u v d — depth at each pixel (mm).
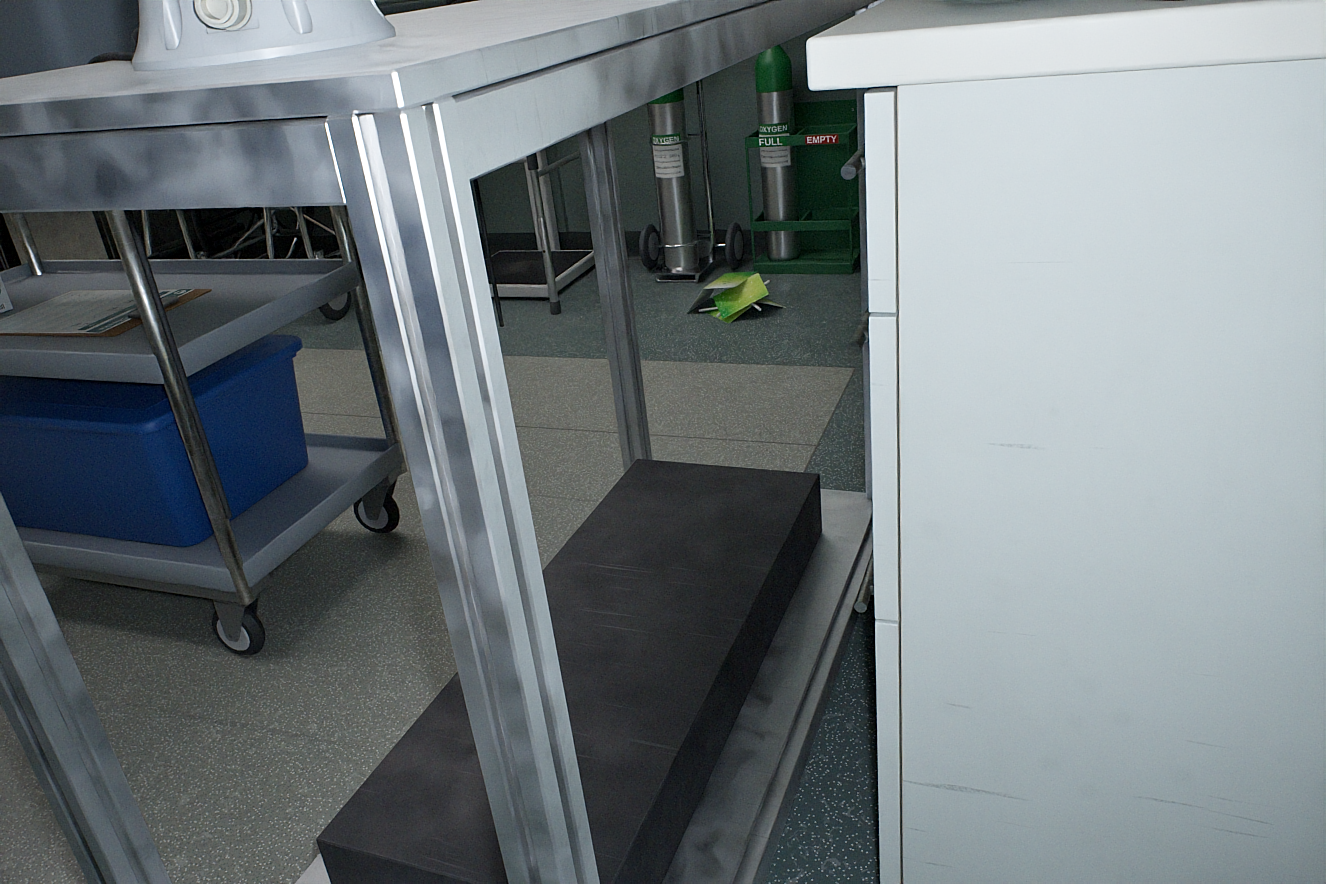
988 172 641
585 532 1425
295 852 1283
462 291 466
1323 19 539
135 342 1554
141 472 1613
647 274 3419
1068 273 651
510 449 505
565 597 1284
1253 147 585
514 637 522
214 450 1687
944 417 723
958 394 712
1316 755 736
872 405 741
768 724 1183
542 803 569
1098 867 850
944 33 606
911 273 687
